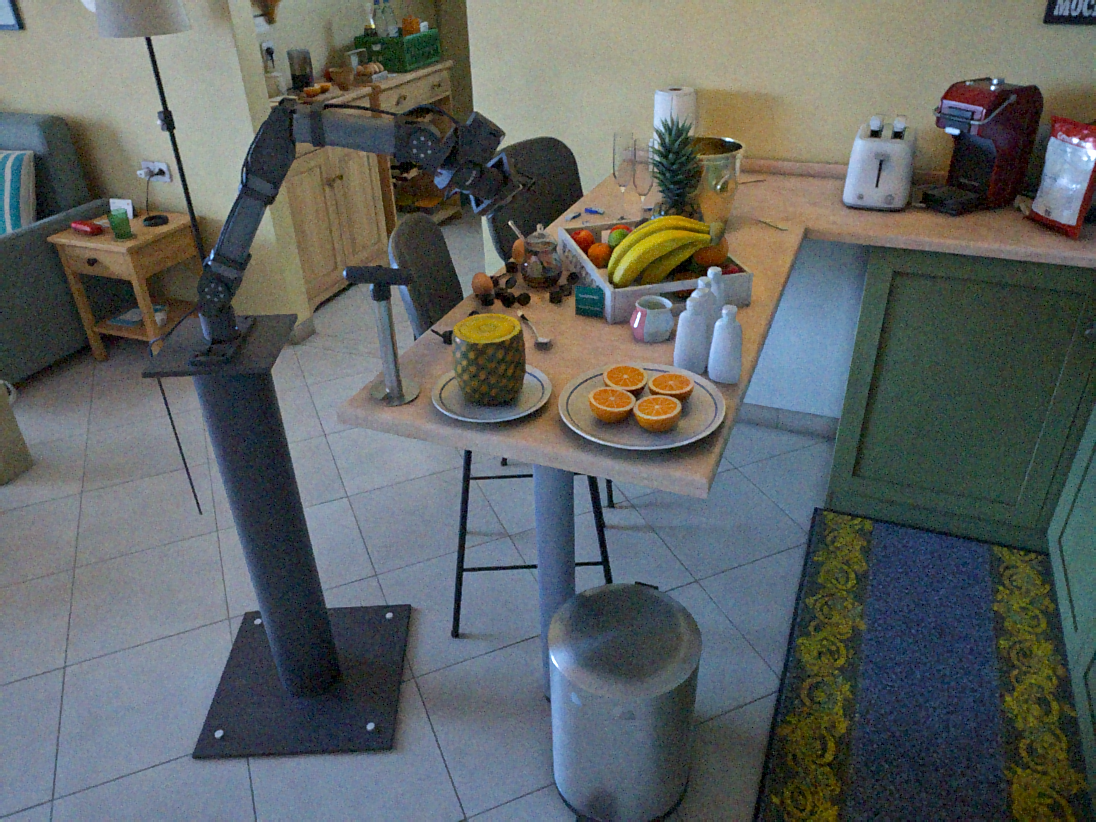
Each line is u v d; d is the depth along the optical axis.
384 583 2.297
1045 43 2.077
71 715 1.938
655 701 1.459
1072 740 1.790
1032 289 1.961
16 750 1.857
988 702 1.890
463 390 1.328
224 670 2.029
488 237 2.973
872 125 2.018
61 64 3.311
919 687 1.933
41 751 1.853
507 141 2.761
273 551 1.722
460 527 1.960
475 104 2.737
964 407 2.168
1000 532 2.337
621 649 1.517
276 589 1.775
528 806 1.712
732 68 2.386
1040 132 2.171
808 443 2.830
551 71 2.588
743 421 2.952
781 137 2.431
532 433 1.282
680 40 2.401
